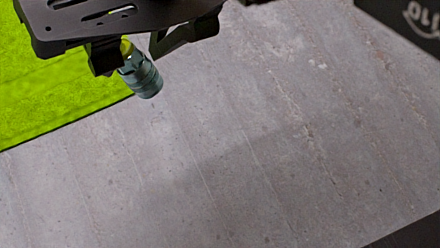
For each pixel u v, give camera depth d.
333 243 0.482
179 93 0.541
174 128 0.526
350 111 0.532
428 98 0.537
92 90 0.539
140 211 0.494
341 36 0.566
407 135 0.522
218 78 0.548
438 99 0.537
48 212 0.495
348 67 0.551
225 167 0.510
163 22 0.279
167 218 0.492
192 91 0.542
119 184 0.505
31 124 0.525
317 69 0.551
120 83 0.541
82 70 0.547
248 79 0.547
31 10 0.258
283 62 0.554
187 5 0.287
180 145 0.519
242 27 0.571
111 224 0.490
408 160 0.512
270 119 0.529
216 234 0.486
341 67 0.551
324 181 0.504
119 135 0.524
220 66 0.553
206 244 0.482
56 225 0.490
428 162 0.511
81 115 0.528
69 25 0.262
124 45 0.367
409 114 0.530
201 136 0.523
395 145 0.518
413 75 0.547
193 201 0.498
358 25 0.571
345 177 0.506
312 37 0.566
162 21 0.279
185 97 0.539
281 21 0.574
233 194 0.500
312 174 0.507
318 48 0.560
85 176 0.508
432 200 0.497
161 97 0.540
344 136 0.522
